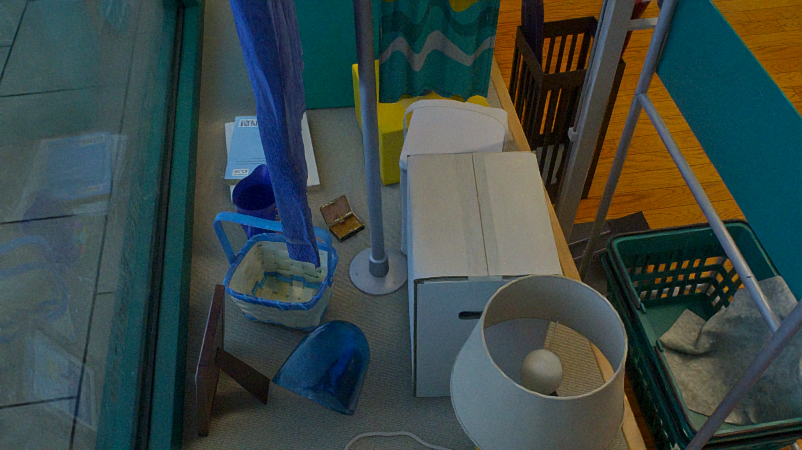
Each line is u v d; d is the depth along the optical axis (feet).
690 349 4.779
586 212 6.657
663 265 6.246
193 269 4.561
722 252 4.857
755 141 2.835
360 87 3.343
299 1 4.799
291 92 2.651
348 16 4.915
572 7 8.861
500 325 3.385
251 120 5.259
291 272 4.397
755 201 2.885
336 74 5.297
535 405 2.587
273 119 2.413
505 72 8.033
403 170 4.008
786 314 4.254
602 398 2.613
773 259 2.813
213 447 3.789
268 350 4.169
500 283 3.113
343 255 4.622
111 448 3.588
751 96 2.824
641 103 3.693
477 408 2.828
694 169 7.007
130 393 3.785
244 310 4.149
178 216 4.596
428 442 3.794
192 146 5.112
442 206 3.352
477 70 3.398
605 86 4.530
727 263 6.252
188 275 4.464
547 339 4.197
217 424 3.873
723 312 4.782
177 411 3.794
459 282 3.096
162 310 4.126
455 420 3.874
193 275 4.530
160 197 4.707
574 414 2.604
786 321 2.678
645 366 4.204
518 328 3.413
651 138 7.302
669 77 3.471
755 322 4.484
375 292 4.409
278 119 2.314
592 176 6.525
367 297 4.406
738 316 4.612
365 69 3.240
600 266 6.222
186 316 4.272
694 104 3.268
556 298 3.076
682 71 3.339
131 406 3.736
